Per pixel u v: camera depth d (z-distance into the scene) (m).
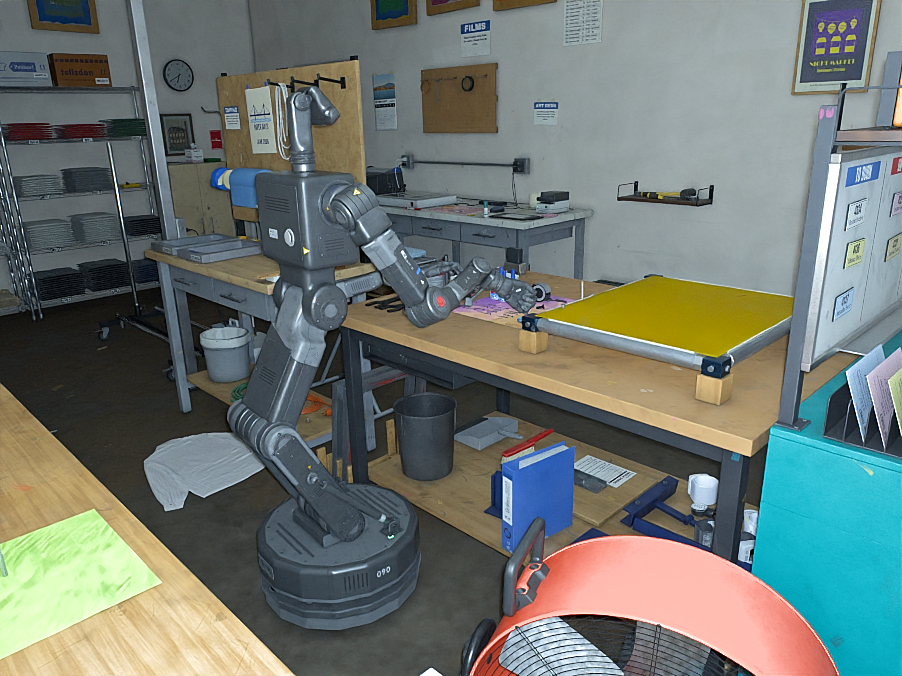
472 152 5.050
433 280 2.538
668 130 3.933
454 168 5.219
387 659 1.990
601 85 4.170
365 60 5.657
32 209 5.763
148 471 3.080
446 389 3.947
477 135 4.976
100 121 5.874
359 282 2.237
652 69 3.916
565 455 2.158
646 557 1.212
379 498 2.357
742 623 1.087
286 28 6.336
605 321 1.865
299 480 1.928
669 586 1.135
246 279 2.734
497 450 2.784
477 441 2.784
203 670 0.785
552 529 2.207
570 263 4.649
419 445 2.507
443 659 1.984
